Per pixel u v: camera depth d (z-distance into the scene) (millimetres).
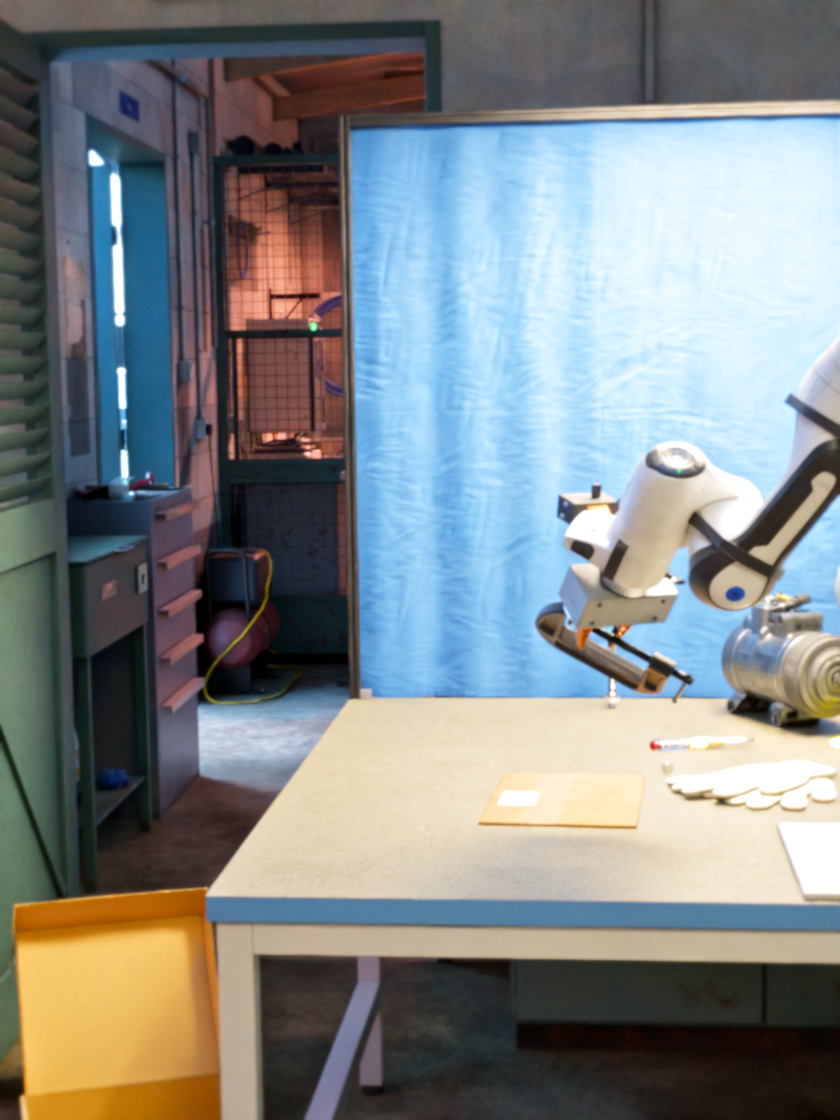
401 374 3311
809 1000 3499
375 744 2956
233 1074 2151
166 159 7146
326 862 2255
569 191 3253
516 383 3295
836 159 3207
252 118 9155
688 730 3031
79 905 3307
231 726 6939
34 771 3897
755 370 3254
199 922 3411
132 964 3342
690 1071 3497
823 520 3276
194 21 3977
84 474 5924
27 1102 3180
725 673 3140
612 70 3921
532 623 3333
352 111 10672
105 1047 3252
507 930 2101
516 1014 3550
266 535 8272
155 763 5499
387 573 3347
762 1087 3414
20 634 3796
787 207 3220
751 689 3087
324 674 8085
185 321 7512
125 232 7159
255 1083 2150
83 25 3997
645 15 3888
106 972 3324
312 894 2119
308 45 4020
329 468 8213
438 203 3280
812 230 3219
